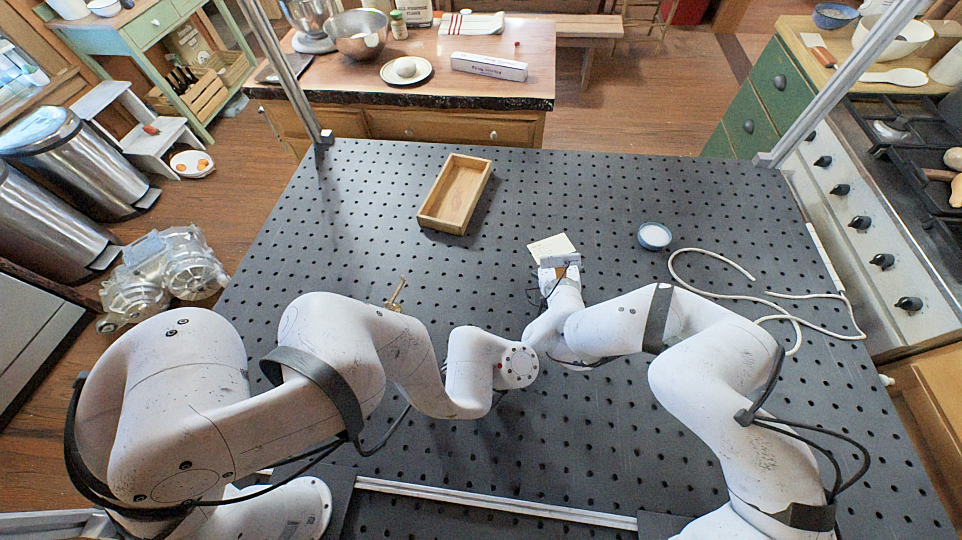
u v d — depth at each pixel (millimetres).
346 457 758
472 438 770
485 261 1024
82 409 299
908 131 1160
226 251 2112
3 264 1516
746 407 344
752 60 3068
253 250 1075
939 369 897
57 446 1552
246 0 953
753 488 355
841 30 1489
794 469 336
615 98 2832
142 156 2302
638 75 3002
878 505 684
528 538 673
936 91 1237
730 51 3159
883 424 760
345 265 1042
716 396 353
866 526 667
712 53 3154
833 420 767
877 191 1056
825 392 798
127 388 277
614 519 668
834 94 969
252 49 3479
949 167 1024
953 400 864
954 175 995
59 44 2094
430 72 1392
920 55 1350
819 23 1476
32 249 1766
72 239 1883
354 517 700
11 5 1897
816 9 1514
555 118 2716
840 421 765
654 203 1125
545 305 787
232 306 971
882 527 665
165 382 269
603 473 726
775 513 347
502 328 908
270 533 525
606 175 1201
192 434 243
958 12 1451
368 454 384
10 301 1526
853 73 928
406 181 1218
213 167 2499
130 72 2487
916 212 1000
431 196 1118
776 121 1549
